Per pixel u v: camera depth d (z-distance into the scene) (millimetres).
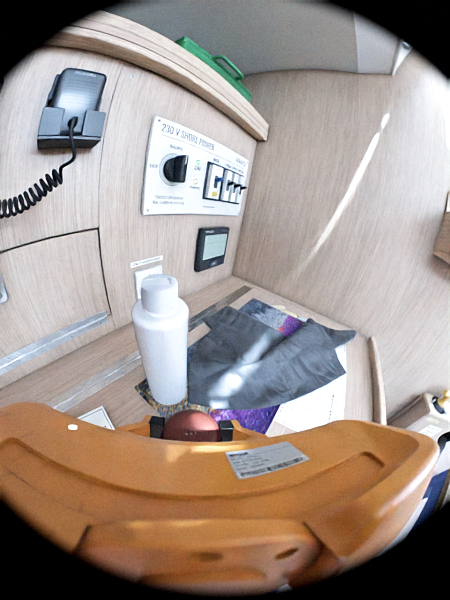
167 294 119
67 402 140
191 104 193
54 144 83
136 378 212
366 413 186
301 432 69
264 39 122
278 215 441
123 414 160
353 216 328
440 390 224
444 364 221
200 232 366
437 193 165
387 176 238
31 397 116
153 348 127
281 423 184
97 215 184
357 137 239
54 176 88
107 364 217
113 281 249
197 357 267
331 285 417
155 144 189
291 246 450
